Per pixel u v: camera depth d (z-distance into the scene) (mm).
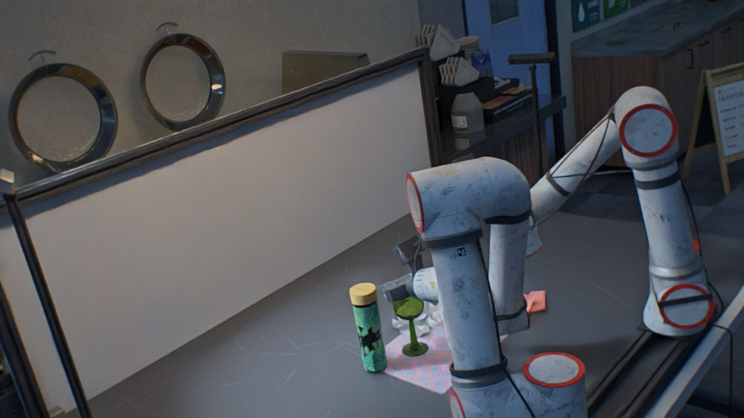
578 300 2118
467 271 1357
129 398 2010
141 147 2040
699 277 1634
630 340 1889
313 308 2332
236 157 2304
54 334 1612
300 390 1915
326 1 3374
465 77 3718
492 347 1371
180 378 2065
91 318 2010
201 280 2265
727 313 1940
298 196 2519
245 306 2407
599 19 5337
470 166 1366
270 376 2001
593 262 2323
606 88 5039
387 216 2882
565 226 2613
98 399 2030
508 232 1449
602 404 1670
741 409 2467
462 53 3850
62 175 1885
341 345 2094
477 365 1362
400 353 1998
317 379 1950
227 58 3012
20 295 1859
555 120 5164
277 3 3167
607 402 1674
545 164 3999
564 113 5166
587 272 2267
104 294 2030
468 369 1369
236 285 2368
